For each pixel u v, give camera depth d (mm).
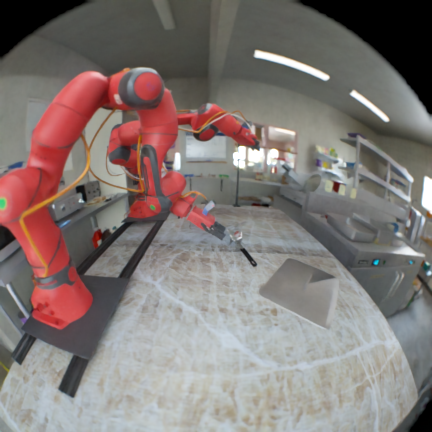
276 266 637
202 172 3140
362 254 592
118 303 484
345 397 180
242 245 794
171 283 568
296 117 2288
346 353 277
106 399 238
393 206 936
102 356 327
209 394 265
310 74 1113
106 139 1603
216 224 756
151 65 1494
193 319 438
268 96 2143
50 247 292
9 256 599
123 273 571
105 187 1932
